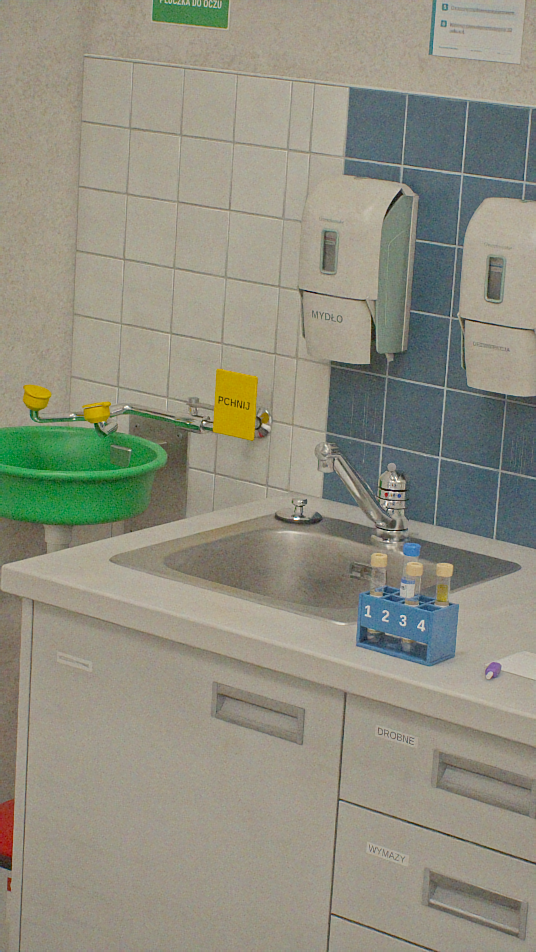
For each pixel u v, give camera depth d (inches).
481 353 126.85
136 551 125.76
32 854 126.33
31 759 125.35
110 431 138.73
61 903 125.56
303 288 133.15
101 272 147.47
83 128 146.64
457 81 130.41
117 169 145.48
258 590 132.14
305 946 115.93
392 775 111.23
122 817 122.01
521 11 127.34
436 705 107.19
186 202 142.63
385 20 132.64
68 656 122.63
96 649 121.40
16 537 149.15
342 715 112.52
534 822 106.84
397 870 111.87
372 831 112.42
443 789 109.50
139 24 143.20
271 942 117.20
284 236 138.62
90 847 123.69
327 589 131.70
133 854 121.93
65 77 144.91
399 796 111.17
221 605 117.49
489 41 128.79
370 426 136.89
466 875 109.52
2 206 142.65
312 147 136.50
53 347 148.58
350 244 130.59
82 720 122.72
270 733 115.20
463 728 108.42
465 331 127.43
